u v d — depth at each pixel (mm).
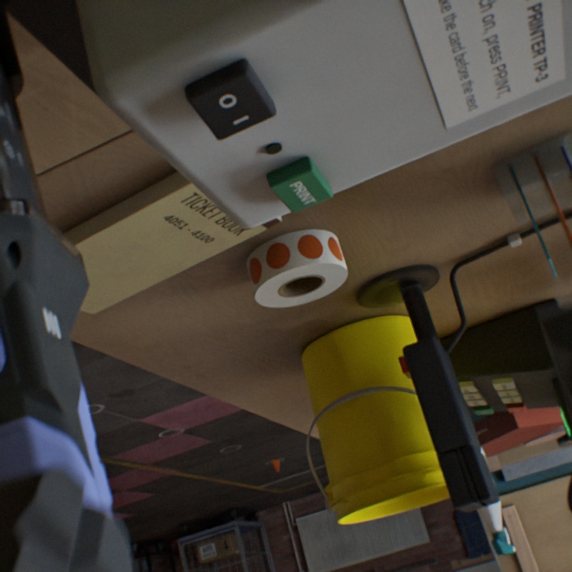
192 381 973
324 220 671
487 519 2330
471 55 295
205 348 880
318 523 8468
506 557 3396
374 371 895
